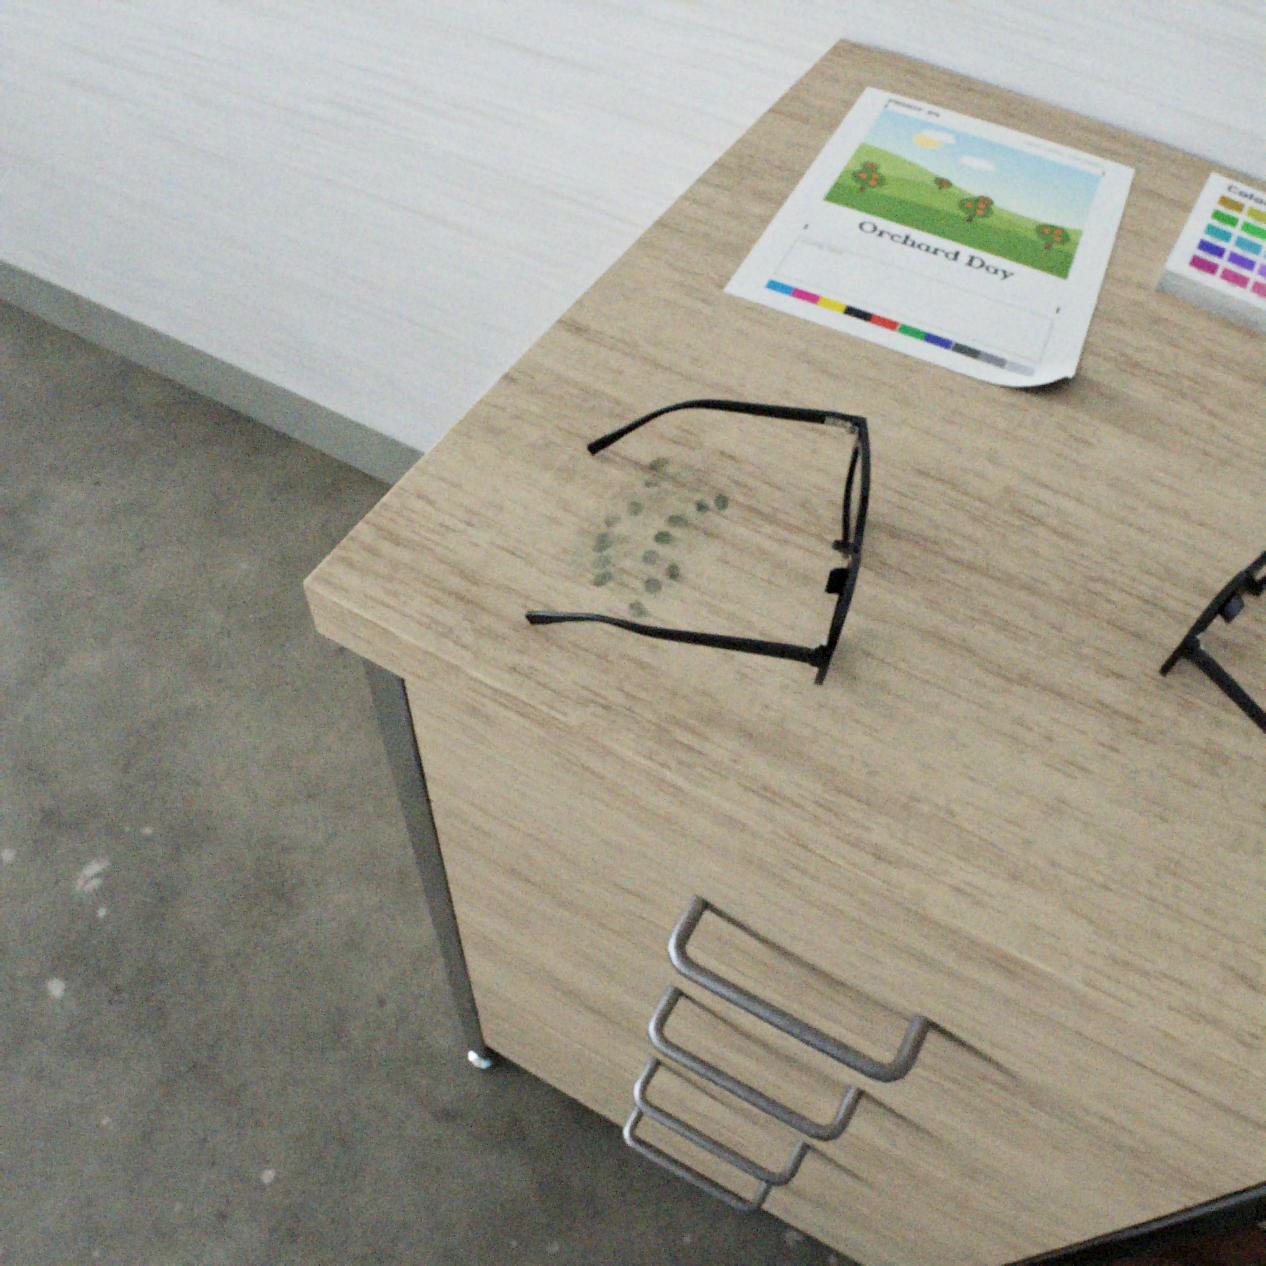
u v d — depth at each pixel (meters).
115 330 1.843
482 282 1.312
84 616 1.565
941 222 0.715
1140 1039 0.424
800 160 0.753
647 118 1.034
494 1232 1.124
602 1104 1.064
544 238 1.212
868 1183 0.808
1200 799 0.469
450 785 0.645
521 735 0.512
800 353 0.630
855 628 0.516
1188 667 0.511
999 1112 0.586
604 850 0.597
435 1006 1.265
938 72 0.844
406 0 1.070
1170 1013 0.412
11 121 1.563
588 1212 1.140
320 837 1.383
